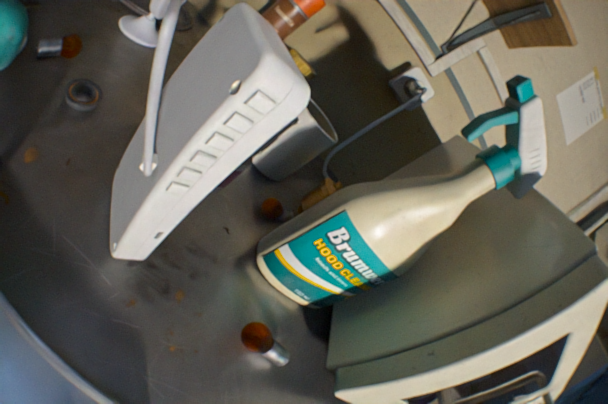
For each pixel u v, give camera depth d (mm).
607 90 287
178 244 157
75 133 114
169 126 79
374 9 378
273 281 210
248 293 189
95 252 103
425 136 496
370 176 566
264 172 295
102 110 140
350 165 560
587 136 376
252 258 214
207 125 62
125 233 93
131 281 115
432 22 368
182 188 78
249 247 219
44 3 86
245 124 64
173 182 75
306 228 188
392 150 526
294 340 200
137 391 83
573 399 2142
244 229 225
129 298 109
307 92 68
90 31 142
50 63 99
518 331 107
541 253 129
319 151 287
